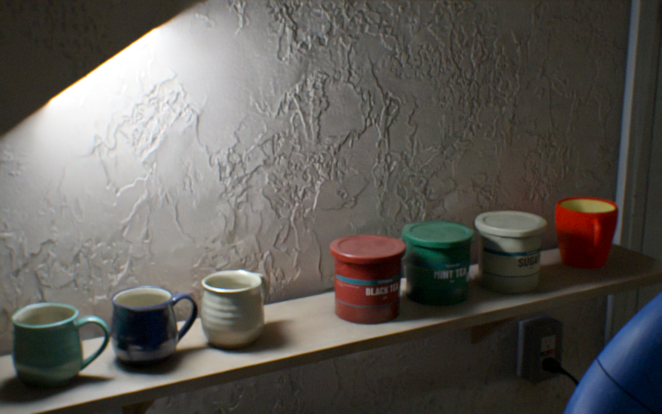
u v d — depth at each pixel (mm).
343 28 1639
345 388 1816
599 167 1986
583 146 1953
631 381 917
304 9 1597
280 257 1686
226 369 1436
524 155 1887
